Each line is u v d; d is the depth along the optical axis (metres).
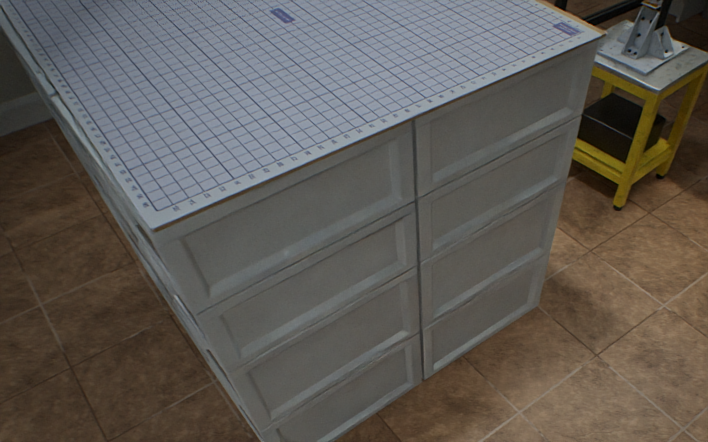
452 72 1.037
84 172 2.284
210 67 1.058
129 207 0.843
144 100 0.994
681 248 1.988
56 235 2.067
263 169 0.874
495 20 1.154
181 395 1.656
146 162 0.889
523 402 1.628
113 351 1.753
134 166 0.883
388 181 1.056
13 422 1.609
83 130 0.958
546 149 1.313
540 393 1.645
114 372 1.707
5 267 1.973
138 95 1.004
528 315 1.818
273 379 1.228
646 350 1.731
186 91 1.010
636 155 1.903
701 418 1.591
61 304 1.869
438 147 1.082
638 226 2.056
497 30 1.129
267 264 0.987
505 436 1.565
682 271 1.923
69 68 1.063
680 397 1.631
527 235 1.522
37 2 1.231
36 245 2.037
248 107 0.977
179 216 0.813
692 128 2.410
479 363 1.710
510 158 1.225
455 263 1.388
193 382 1.682
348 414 1.544
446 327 1.575
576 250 1.988
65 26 1.163
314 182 0.946
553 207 1.483
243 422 1.601
